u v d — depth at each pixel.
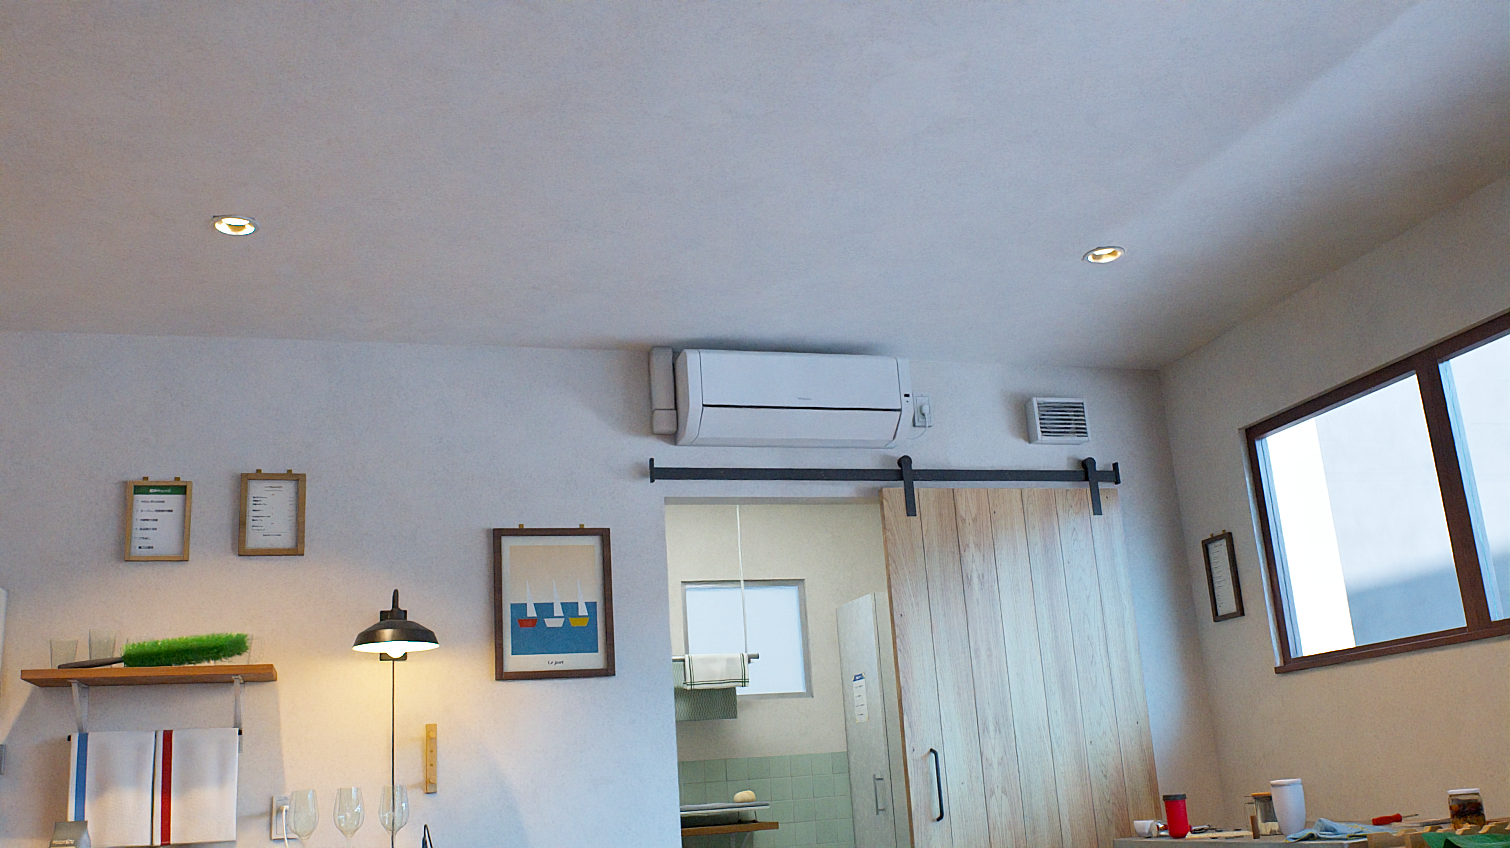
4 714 3.541
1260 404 4.449
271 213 3.216
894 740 5.601
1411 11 2.663
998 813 4.274
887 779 5.546
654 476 4.255
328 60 2.582
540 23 2.515
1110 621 4.598
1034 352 4.713
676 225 3.459
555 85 2.739
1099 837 4.356
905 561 4.428
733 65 2.713
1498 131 3.222
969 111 2.968
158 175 2.982
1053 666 4.483
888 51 2.700
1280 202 3.568
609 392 4.335
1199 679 4.697
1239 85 2.926
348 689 3.834
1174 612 4.744
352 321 3.960
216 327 3.926
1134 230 3.694
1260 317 4.456
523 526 4.124
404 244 3.451
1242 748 4.496
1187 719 4.637
